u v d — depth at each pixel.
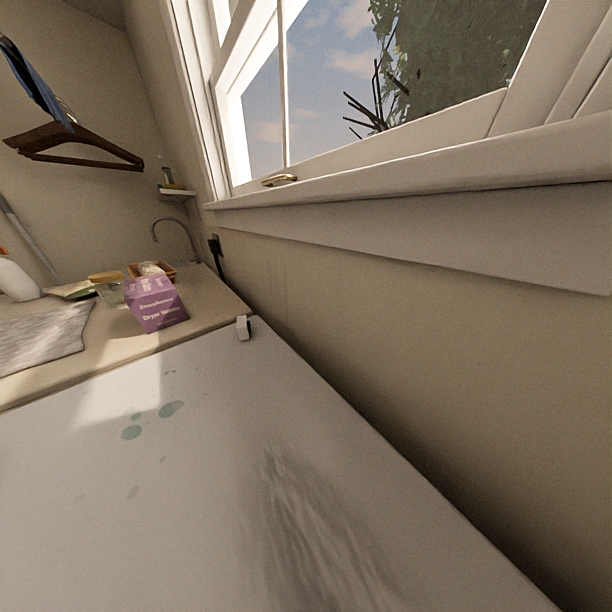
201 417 0.213
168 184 0.764
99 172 0.920
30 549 0.128
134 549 0.129
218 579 0.118
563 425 0.127
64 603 0.110
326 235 0.231
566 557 0.152
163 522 0.140
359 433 0.198
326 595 0.113
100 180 0.932
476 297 0.141
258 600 0.112
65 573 0.120
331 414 0.217
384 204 0.161
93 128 0.855
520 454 0.153
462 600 0.112
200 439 0.192
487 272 0.122
